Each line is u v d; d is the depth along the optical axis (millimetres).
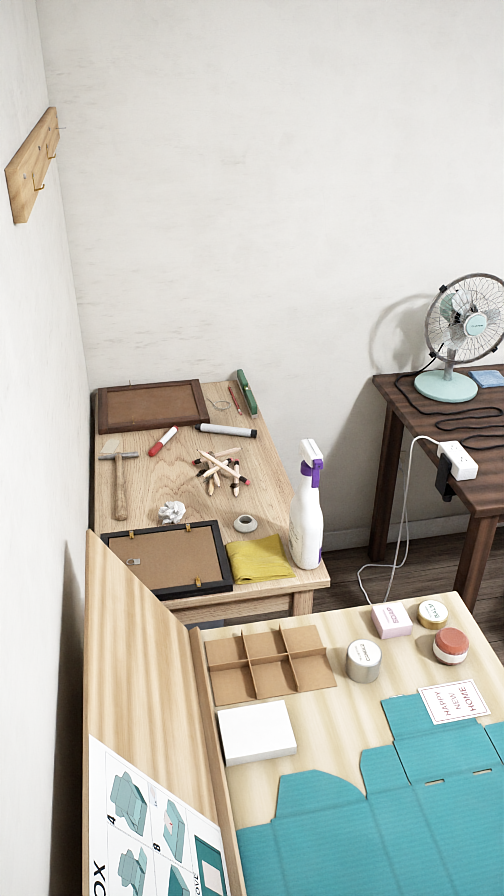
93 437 1904
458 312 1797
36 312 993
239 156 1672
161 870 707
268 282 1872
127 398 1884
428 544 2508
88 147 1592
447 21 1588
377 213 1823
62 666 875
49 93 1512
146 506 1486
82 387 1701
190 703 1025
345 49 1582
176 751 895
